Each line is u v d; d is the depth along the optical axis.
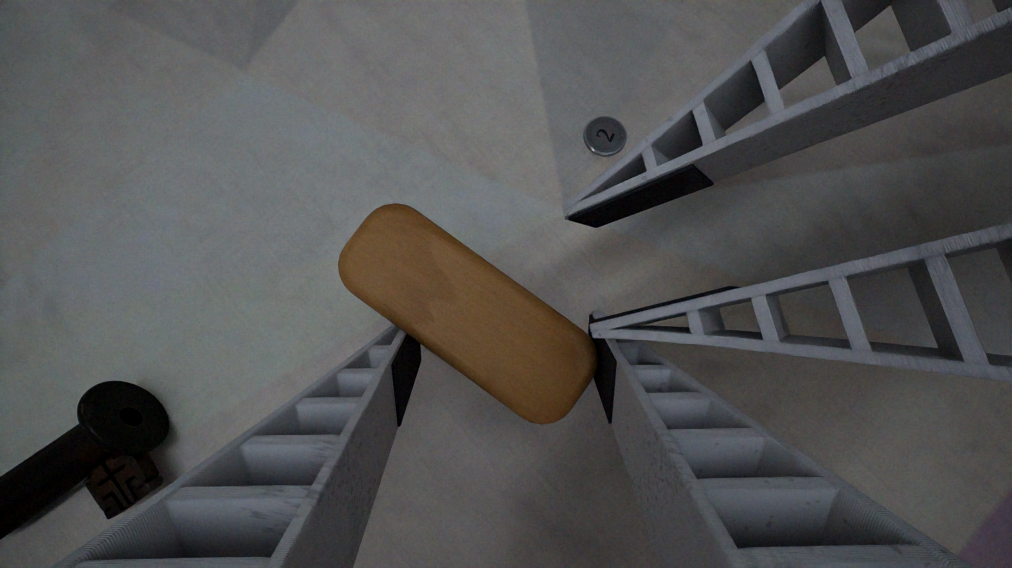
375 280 0.144
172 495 0.079
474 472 0.209
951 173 0.246
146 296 0.226
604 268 0.232
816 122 0.099
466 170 0.244
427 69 0.258
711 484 0.080
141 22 0.264
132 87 0.254
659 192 0.122
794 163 0.247
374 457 0.110
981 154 0.249
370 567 0.199
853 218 0.239
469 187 0.242
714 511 0.074
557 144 0.248
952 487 0.209
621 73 0.259
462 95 0.255
